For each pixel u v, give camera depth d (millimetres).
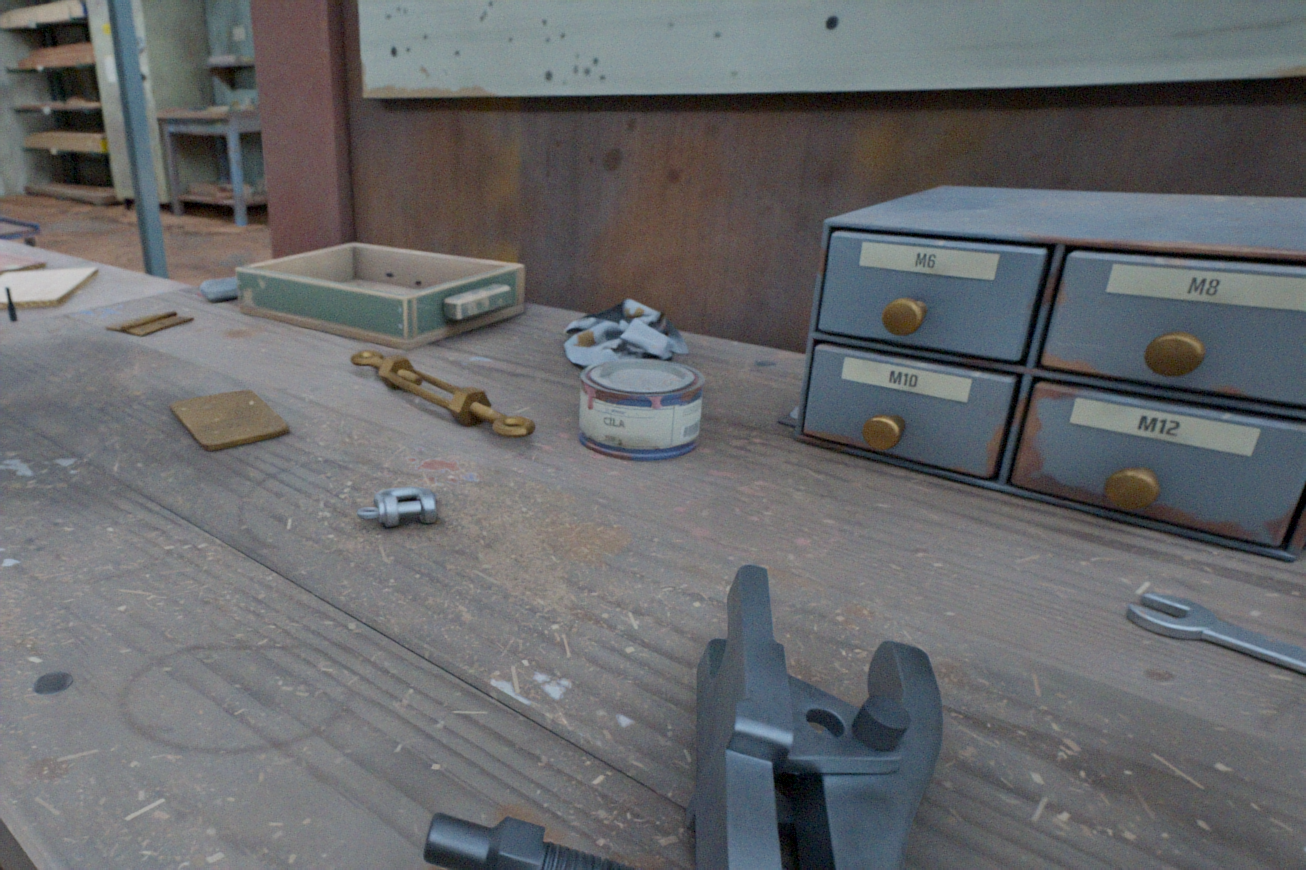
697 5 812
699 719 357
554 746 367
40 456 678
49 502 603
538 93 961
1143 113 636
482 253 1115
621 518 546
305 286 959
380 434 688
